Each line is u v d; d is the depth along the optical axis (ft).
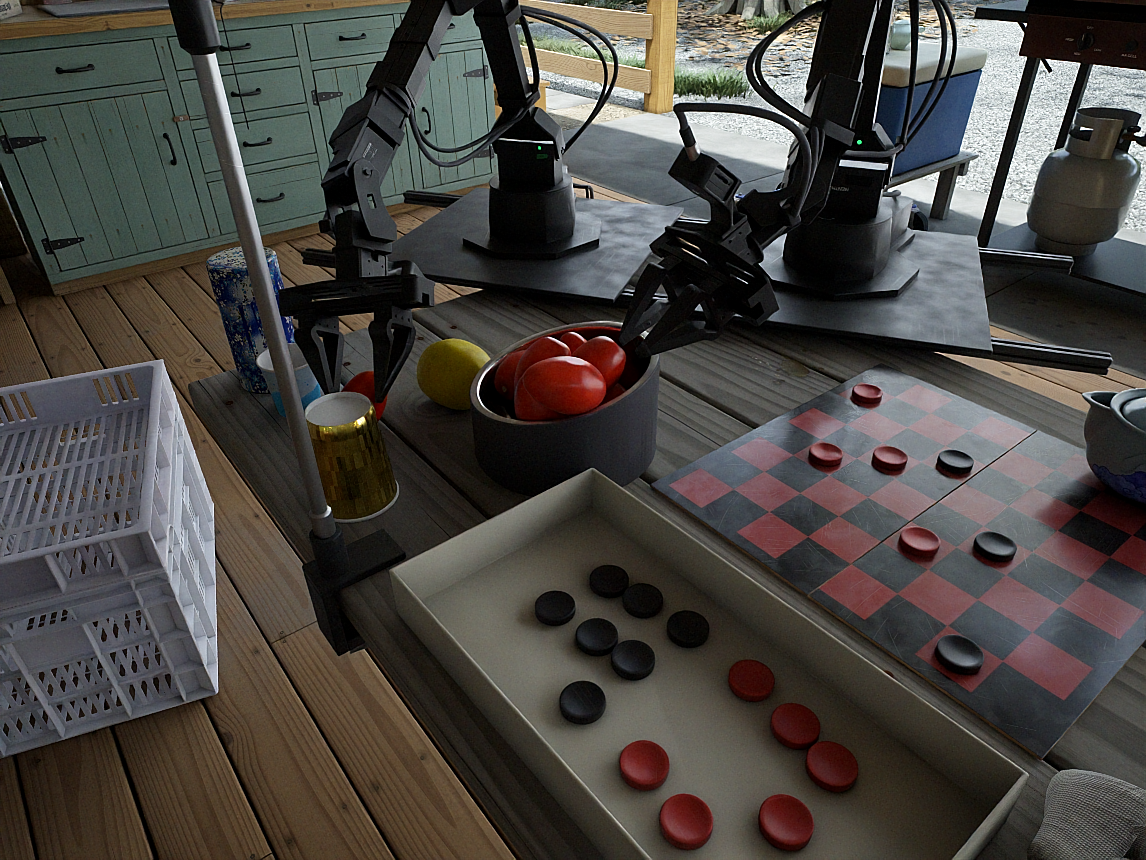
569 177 3.869
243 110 9.805
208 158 9.935
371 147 2.468
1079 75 9.317
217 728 4.598
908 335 3.008
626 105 18.130
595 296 3.354
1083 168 8.669
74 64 8.699
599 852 1.489
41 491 4.789
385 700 4.730
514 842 1.597
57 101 8.747
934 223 11.323
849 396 2.799
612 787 1.586
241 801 4.213
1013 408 2.735
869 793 1.565
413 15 2.714
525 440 2.262
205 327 8.963
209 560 5.719
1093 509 2.267
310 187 10.881
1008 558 2.090
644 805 1.553
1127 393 2.322
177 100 9.453
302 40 10.015
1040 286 9.467
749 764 1.622
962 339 2.973
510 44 3.251
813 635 1.755
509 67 3.351
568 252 3.744
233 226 10.476
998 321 8.722
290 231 11.189
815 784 1.583
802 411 2.723
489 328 3.318
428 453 2.581
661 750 1.623
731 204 2.232
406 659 1.877
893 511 2.276
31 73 8.504
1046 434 2.582
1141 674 1.803
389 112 2.557
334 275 10.148
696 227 4.161
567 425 2.210
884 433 2.604
